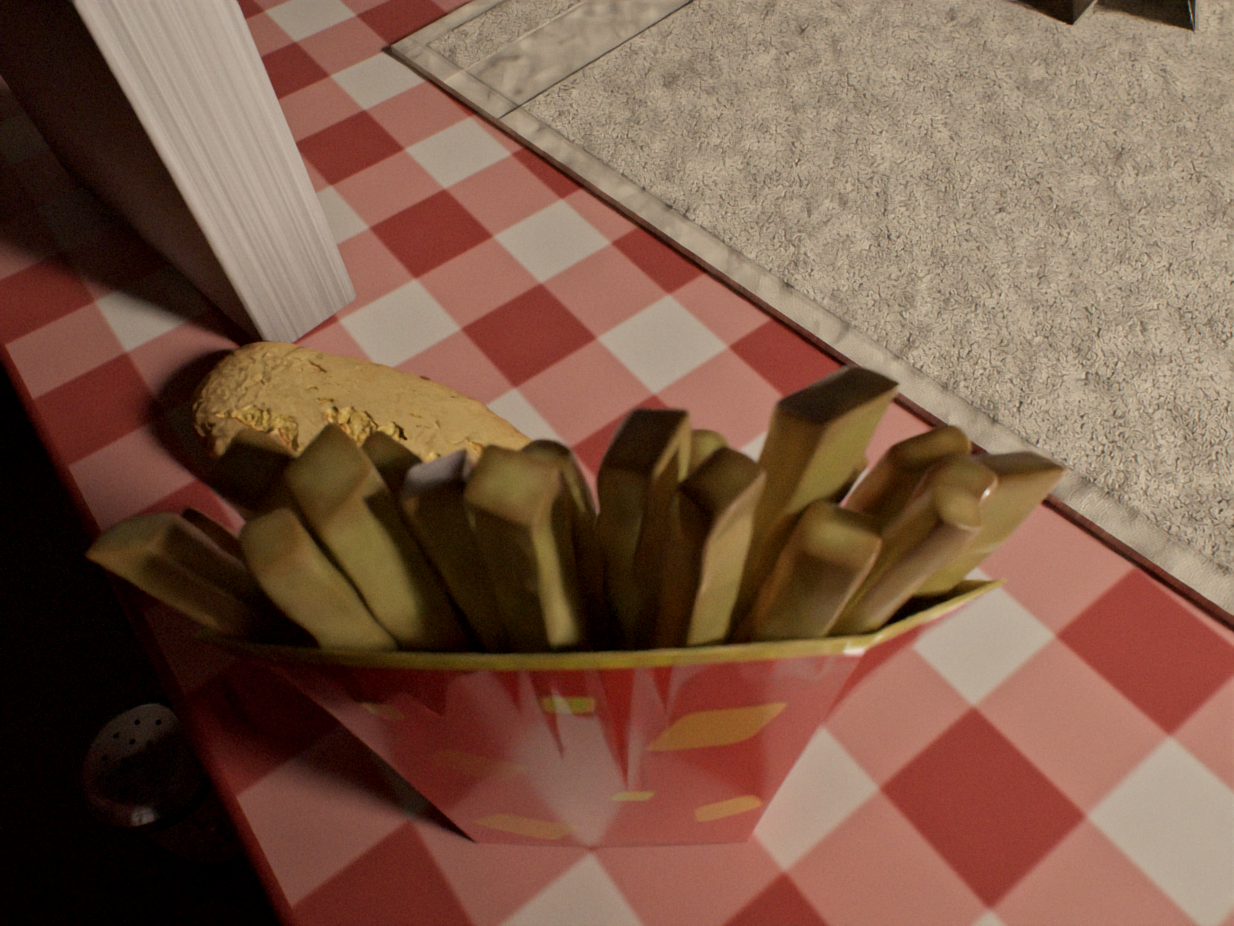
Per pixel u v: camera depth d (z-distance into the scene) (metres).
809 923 0.214
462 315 0.325
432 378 0.310
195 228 0.276
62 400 0.314
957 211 0.332
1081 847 0.219
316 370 0.287
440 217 0.353
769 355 0.306
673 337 0.313
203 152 0.258
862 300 0.312
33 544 0.624
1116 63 0.372
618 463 0.101
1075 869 0.217
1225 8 0.386
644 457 0.098
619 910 0.218
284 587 0.107
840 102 0.370
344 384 0.282
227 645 0.138
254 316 0.303
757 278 0.320
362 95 0.398
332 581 0.111
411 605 0.126
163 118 0.245
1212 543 0.256
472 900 0.221
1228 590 0.248
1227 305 0.301
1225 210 0.324
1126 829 0.221
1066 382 0.288
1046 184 0.337
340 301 0.326
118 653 0.576
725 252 0.328
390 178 0.368
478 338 0.318
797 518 0.114
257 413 0.279
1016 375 0.291
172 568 0.117
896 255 0.322
